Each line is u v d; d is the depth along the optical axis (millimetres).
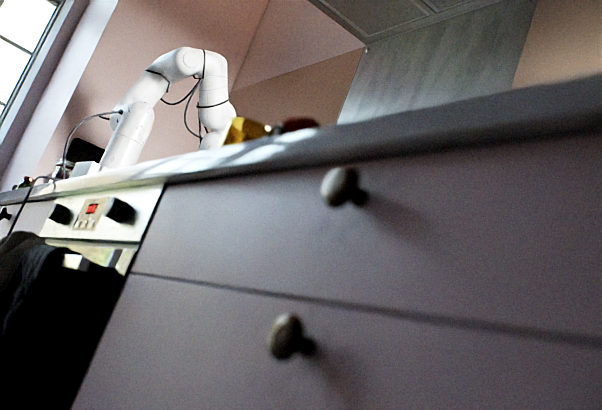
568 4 1456
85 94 2450
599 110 442
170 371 783
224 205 863
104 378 919
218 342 728
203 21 2707
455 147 571
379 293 562
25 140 2778
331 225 659
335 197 617
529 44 1497
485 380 444
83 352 1009
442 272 517
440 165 572
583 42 1374
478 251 498
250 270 742
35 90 2944
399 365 509
